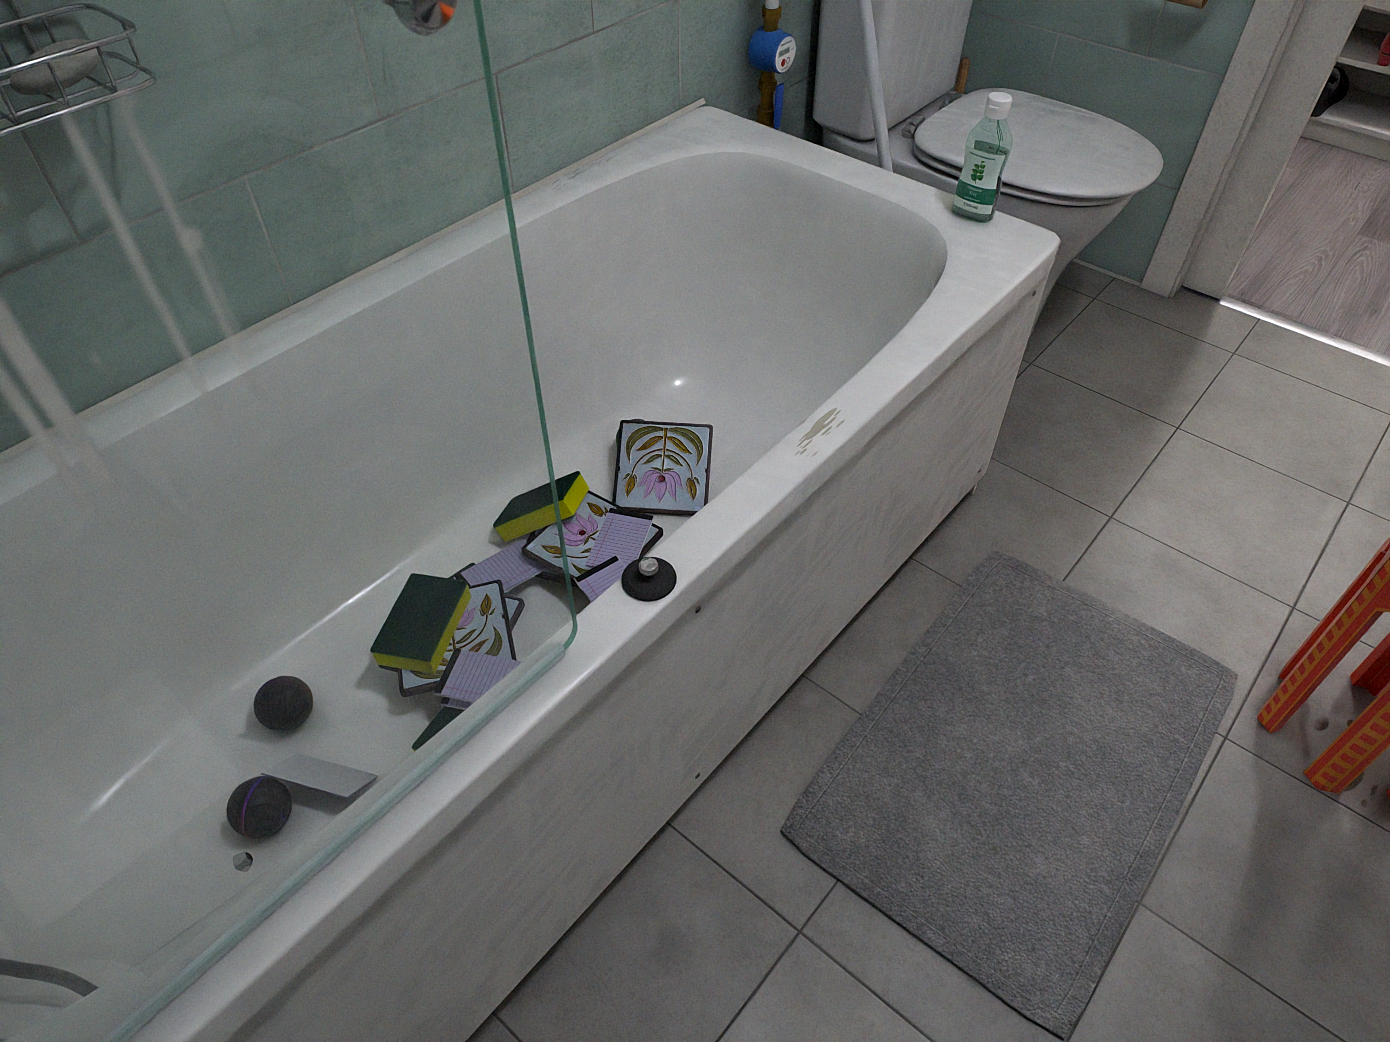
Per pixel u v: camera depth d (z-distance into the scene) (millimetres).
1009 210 1804
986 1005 1200
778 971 1227
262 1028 758
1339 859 1331
